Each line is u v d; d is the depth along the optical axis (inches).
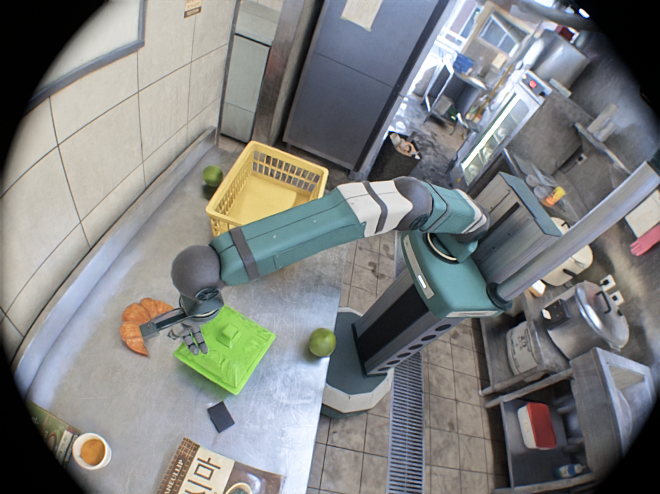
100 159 23.18
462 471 61.17
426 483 57.17
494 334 82.62
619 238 74.45
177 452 20.70
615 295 69.82
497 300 31.48
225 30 35.47
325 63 84.62
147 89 25.64
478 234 29.80
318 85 89.59
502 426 71.80
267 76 79.89
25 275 18.49
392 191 19.31
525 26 162.88
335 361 56.19
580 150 97.14
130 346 23.95
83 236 24.54
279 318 31.72
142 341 24.48
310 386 28.55
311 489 49.93
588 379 49.48
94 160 22.46
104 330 24.50
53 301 21.35
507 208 31.64
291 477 23.21
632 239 70.45
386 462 57.33
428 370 74.50
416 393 69.57
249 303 31.50
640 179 19.54
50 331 21.20
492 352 78.11
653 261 62.92
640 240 66.93
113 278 27.53
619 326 57.21
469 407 72.00
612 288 72.27
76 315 24.19
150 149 30.62
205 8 28.49
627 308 66.42
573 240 24.58
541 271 27.47
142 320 24.75
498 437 69.44
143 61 23.21
